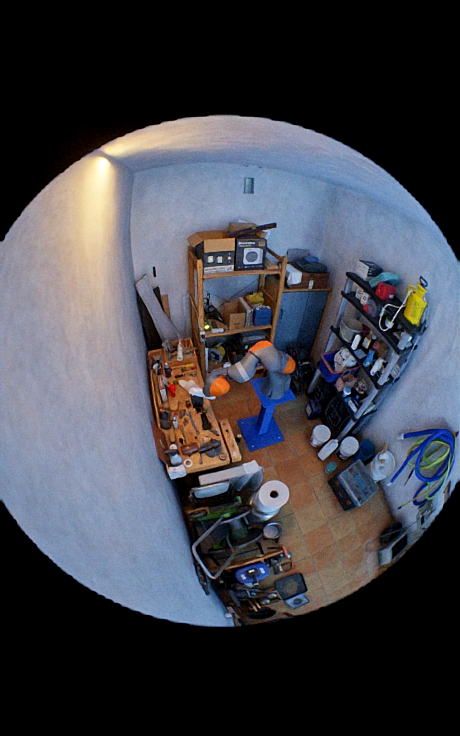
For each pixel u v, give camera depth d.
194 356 2.361
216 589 1.448
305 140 0.303
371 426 2.486
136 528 0.529
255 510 1.744
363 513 1.994
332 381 2.588
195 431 1.894
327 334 3.130
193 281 2.573
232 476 1.766
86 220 0.449
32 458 0.175
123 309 1.353
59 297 0.333
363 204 1.579
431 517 0.884
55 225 0.240
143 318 2.513
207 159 1.234
